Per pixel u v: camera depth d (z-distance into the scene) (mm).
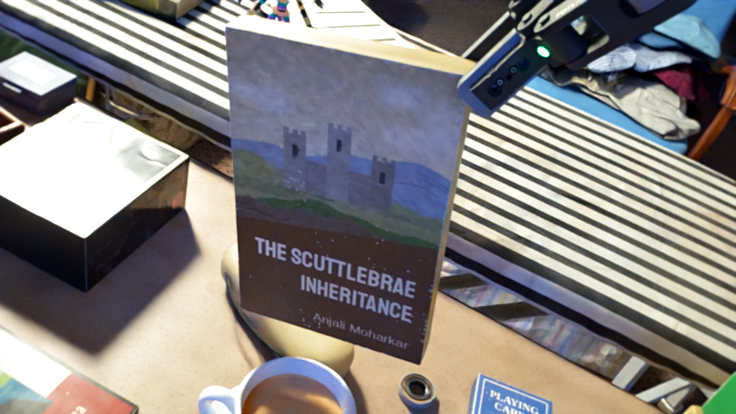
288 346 528
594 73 1936
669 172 850
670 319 631
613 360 1531
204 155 1916
